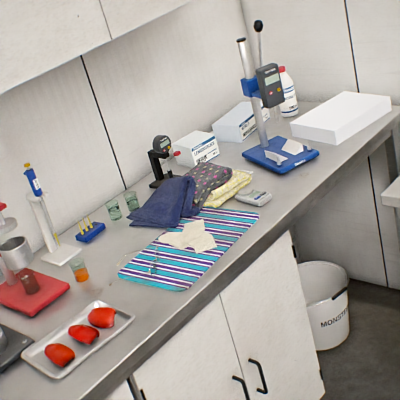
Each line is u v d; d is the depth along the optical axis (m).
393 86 2.430
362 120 2.305
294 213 1.966
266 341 2.074
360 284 3.013
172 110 2.500
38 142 2.095
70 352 1.580
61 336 1.680
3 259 1.797
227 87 2.708
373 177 2.697
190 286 1.731
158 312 1.669
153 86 2.414
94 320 1.669
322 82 2.627
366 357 2.604
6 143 2.013
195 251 1.873
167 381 1.765
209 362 1.883
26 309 1.794
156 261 1.880
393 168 2.480
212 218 2.017
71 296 1.840
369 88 2.501
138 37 2.332
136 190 2.347
